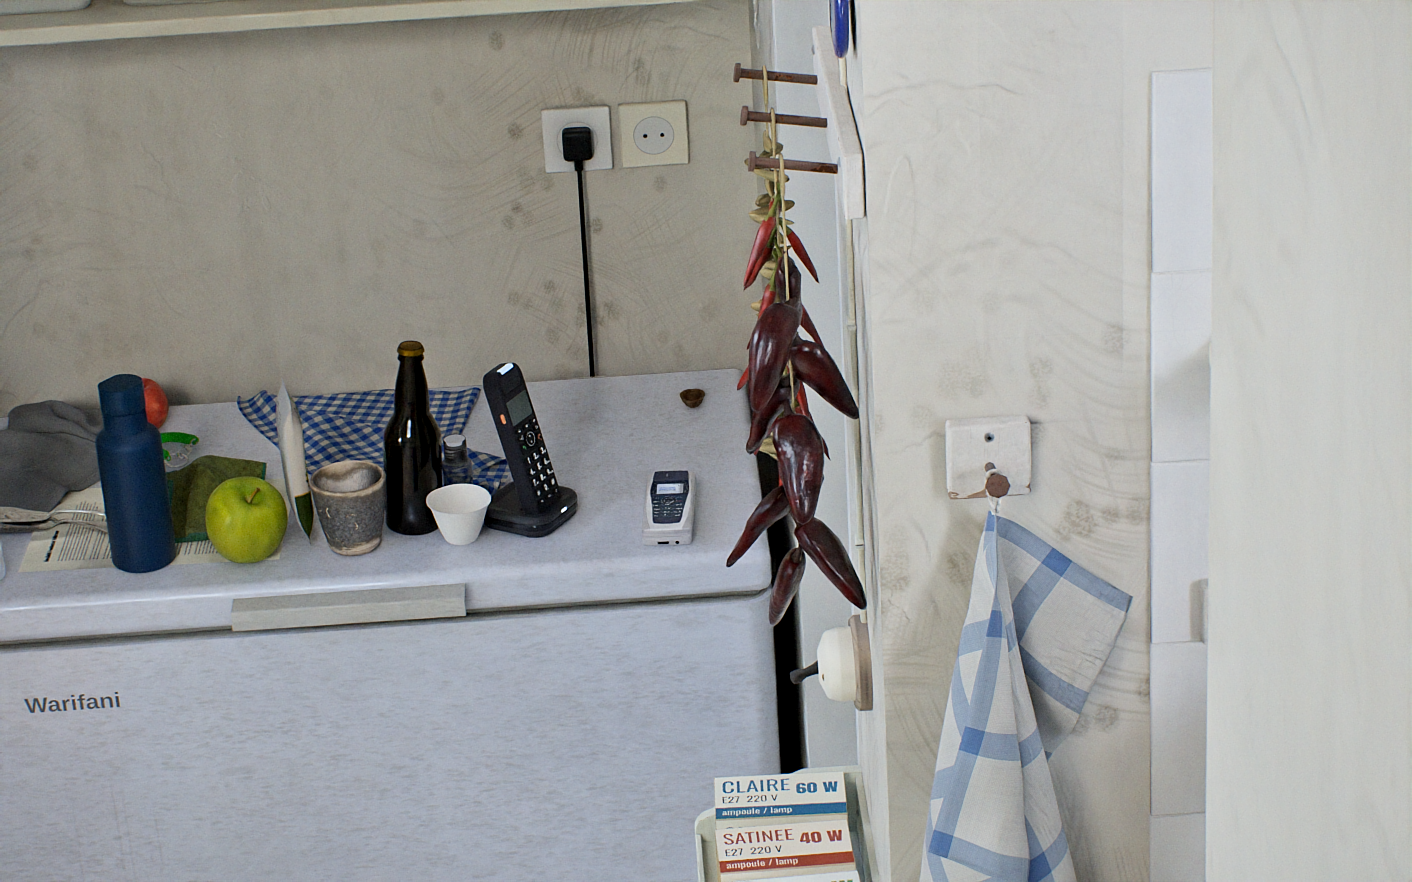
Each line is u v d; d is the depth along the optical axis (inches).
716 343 175.37
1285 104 35.52
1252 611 39.49
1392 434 31.57
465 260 172.82
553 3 157.56
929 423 99.39
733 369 171.89
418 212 171.60
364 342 174.51
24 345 173.78
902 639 102.42
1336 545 34.46
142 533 154.42
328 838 159.67
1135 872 106.30
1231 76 38.49
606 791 159.22
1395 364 31.25
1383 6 30.75
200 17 157.22
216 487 159.85
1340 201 33.14
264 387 175.35
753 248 102.33
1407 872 32.23
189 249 171.93
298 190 170.82
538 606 155.44
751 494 159.33
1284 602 37.48
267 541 154.52
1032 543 100.25
